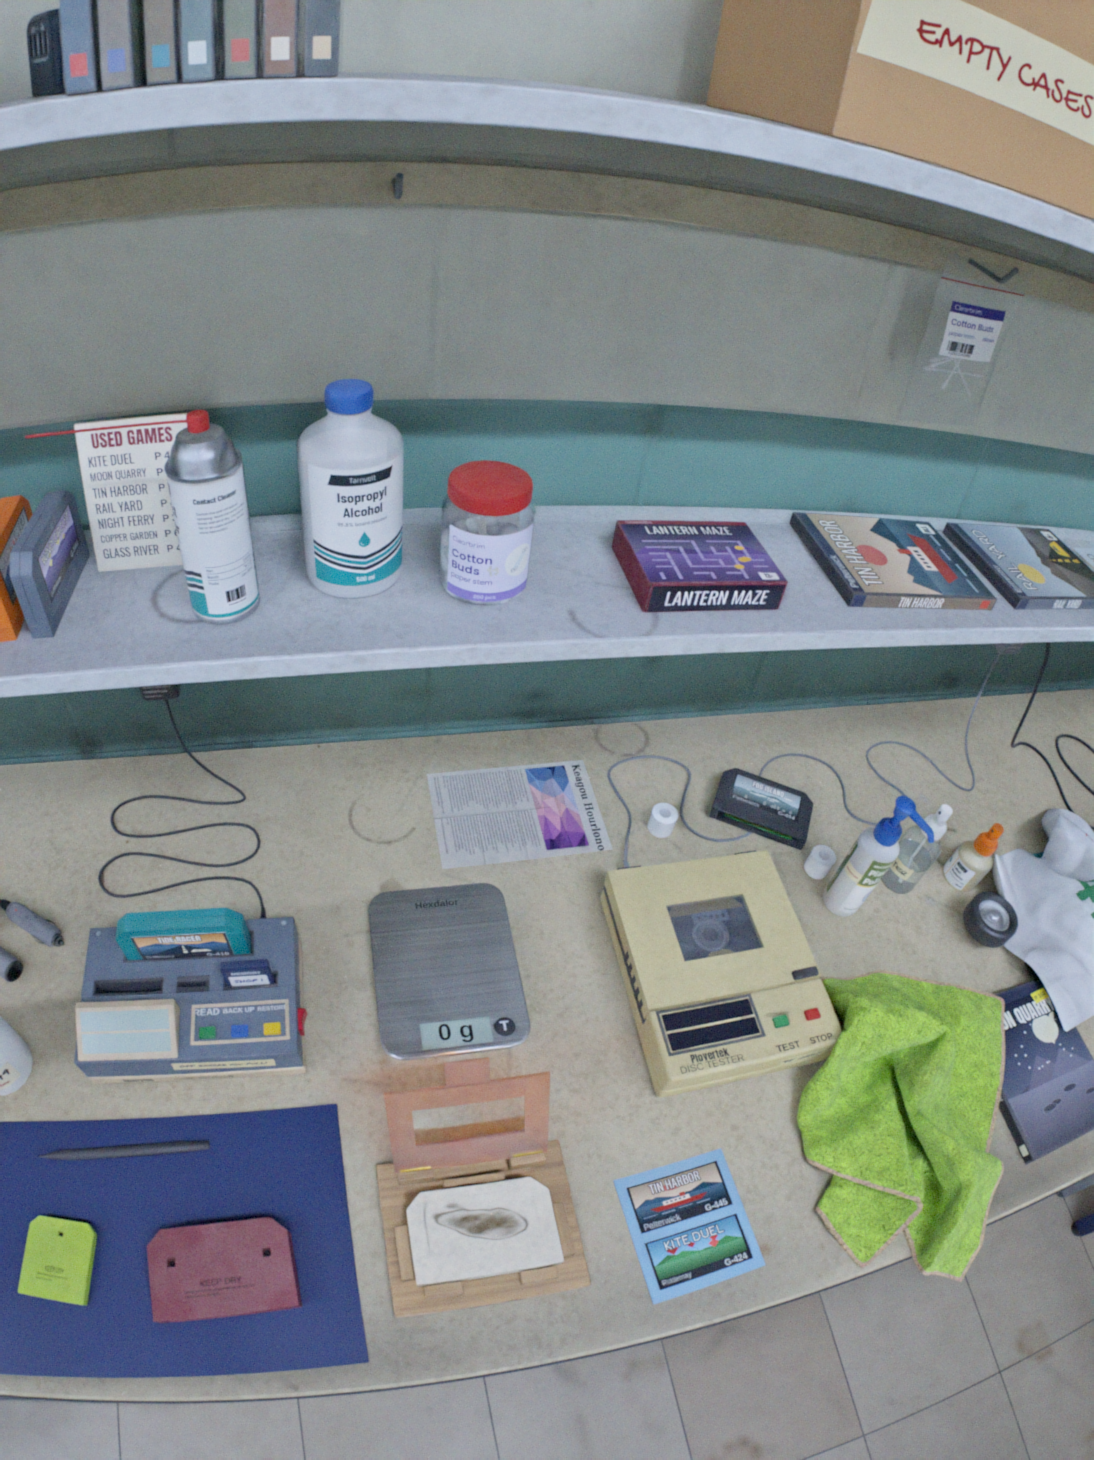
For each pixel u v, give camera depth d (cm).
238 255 51.4
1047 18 28.8
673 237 56.4
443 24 42.2
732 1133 61.8
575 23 43.4
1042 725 104.4
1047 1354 103.6
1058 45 29.9
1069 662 107.2
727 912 73.6
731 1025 63.7
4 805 77.3
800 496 77.1
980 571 73.4
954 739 100.0
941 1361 104.7
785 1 33.3
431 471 68.2
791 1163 60.1
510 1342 48.7
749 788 87.3
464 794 85.6
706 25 44.3
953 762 96.8
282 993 62.0
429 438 65.8
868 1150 58.0
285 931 66.1
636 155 51.2
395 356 59.9
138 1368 43.3
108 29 23.6
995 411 72.8
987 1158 55.8
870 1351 106.8
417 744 90.2
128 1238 50.0
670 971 67.1
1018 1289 113.1
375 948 69.7
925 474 77.5
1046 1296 111.6
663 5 43.0
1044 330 66.2
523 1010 66.9
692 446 70.9
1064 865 81.4
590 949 73.8
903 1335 108.6
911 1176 55.8
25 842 74.4
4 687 50.3
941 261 57.5
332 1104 60.5
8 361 52.1
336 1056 63.8
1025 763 98.2
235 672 54.0
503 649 57.4
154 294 51.8
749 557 63.9
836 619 64.1
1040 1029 68.4
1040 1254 117.7
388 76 31.6
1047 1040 67.5
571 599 61.9
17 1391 40.0
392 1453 92.5
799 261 59.1
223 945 62.8
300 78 26.5
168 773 83.3
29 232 45.8
